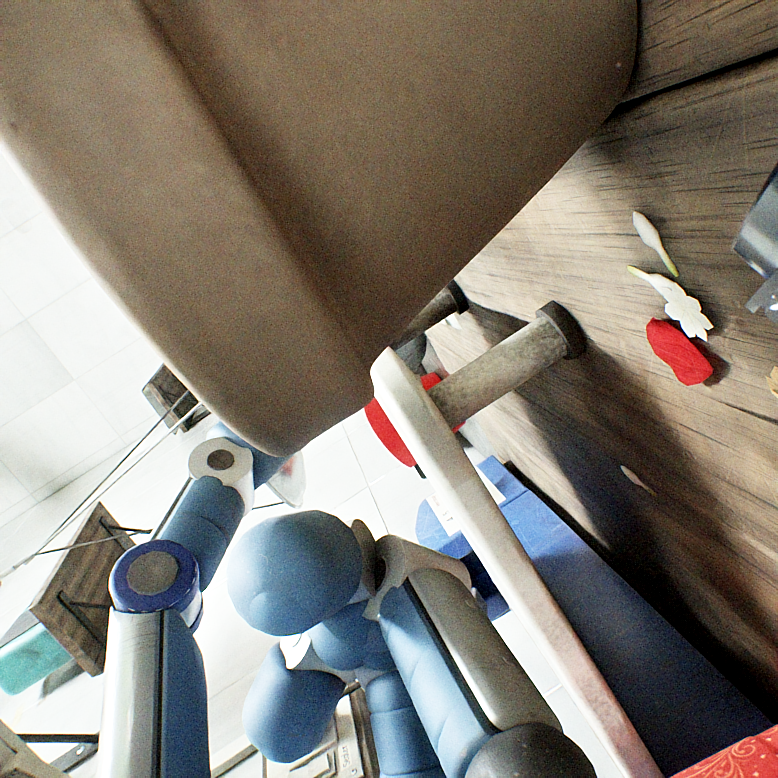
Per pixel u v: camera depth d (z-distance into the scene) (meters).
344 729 0.611
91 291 2.685
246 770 0.704
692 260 0.150
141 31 0.080
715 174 0.126
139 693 0.122
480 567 0.597
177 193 0.083
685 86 0.127
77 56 0.079
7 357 2.688
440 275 0.124
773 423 0.160
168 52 0.081
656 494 0.270
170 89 0.081
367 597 0.131
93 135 0.080
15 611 1.665
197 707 0.125
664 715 0.315
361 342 0.117
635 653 0.353
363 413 1.501
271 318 0.095
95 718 0.977
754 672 0.299
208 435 0.176
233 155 0.085
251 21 0.089
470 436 1.007
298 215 0.096
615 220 0.172
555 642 0.251
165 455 2.271
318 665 0.151
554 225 0.209
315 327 0.099
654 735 0.309
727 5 0.101
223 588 1.119
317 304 0.098
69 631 1.075
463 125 0.104
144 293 0.087
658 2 0.113
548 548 0.466
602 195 0.170
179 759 0.115
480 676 0.103
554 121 0.116
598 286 0.206
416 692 0.110
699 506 0.243
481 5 0.099
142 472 2.240
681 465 0.231
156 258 0.085
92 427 2.811
